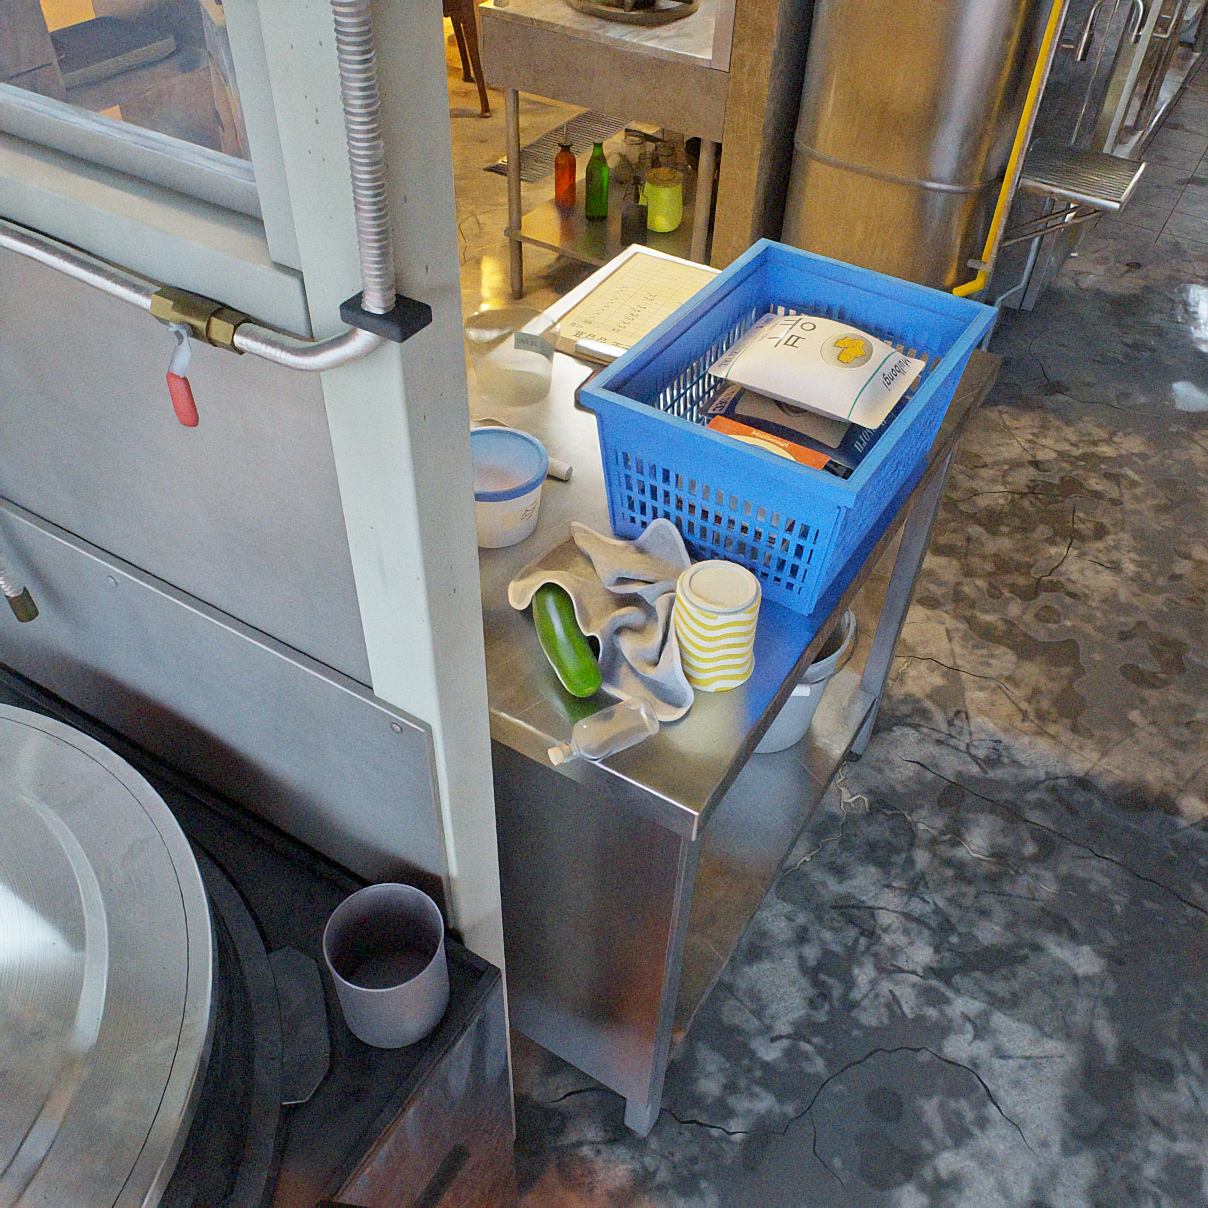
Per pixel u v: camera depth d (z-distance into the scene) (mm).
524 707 1055
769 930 1852
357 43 512
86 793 996
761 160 2635
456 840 1000
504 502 1165
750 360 1225
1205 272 3596
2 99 767
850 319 1334
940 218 2532
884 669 1923
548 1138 1603
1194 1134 1635
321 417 735
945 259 2601
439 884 1042
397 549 769
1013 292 2881
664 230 3170
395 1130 983
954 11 2254
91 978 854
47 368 886
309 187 608
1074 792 2077
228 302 702
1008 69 2318
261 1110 962
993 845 1987
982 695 2245
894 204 2549
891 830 2003
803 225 2712
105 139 734
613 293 1621
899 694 2240
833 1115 1638
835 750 1882
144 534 967
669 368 1224
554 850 1190
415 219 619
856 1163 1591
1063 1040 1732
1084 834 2010
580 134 4253
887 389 1217
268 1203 916
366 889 1006
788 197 2743
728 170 2681
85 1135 786
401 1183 1053
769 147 2647
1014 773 2105
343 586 846
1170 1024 1756
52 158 766
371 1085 995
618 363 1141
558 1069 1674
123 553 1011
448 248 655
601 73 2707
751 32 2458
